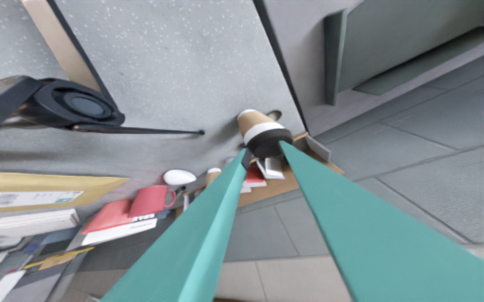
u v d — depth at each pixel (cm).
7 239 146.2
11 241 146.6
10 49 7.4
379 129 37.0
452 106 30.1
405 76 21.6
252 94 15.4
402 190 28.5
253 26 9.5
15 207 21.3
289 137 11.4
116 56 8.9
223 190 5.1
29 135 12.2
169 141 19.0
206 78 12.1
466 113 28.2
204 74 11.7
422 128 31.4
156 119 14.7
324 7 13.1
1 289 66.2
